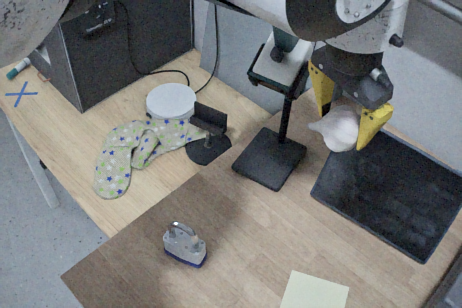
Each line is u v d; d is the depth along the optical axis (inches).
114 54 45.23
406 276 28.84
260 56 27.14
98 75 45.20
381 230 29.42
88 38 41.29
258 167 34.06
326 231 31.25
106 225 37.56
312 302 27.57
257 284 28.37
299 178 34.39
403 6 13.50
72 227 70.85
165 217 31.56
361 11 10.92
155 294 27.57
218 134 40.59
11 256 66.14
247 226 31.34
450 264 29.41
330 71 17.57
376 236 31.03
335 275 28.92
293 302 27.56
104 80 46.30
